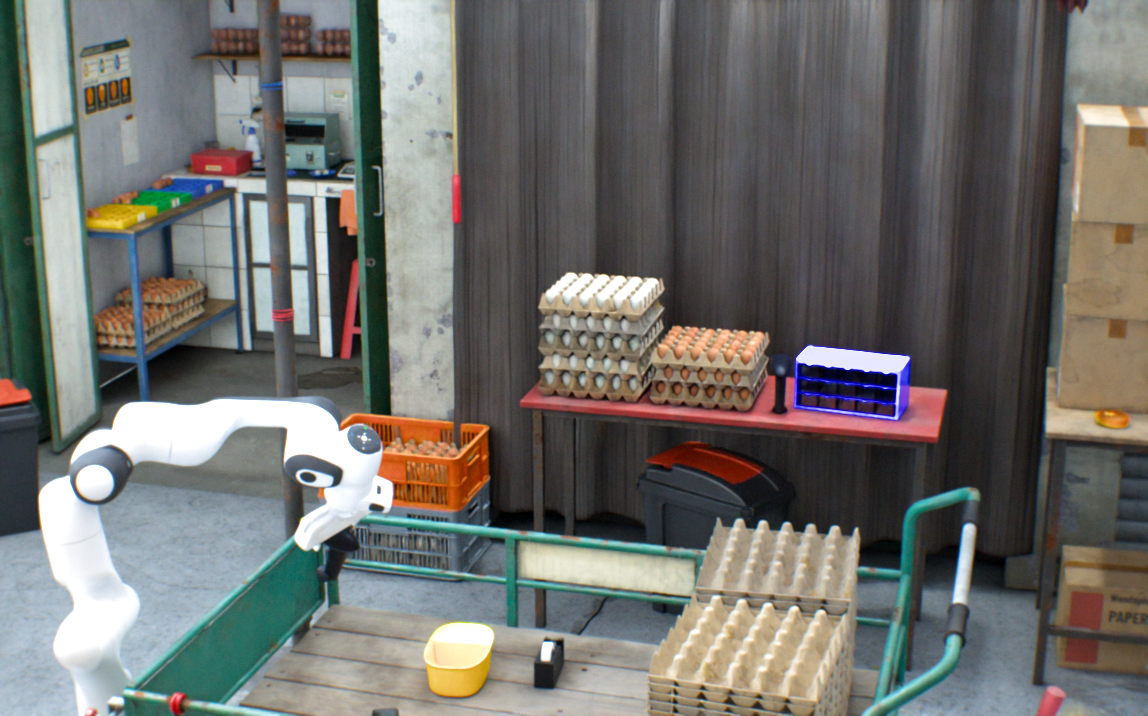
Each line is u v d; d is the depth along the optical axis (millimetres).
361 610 3849
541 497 4974
